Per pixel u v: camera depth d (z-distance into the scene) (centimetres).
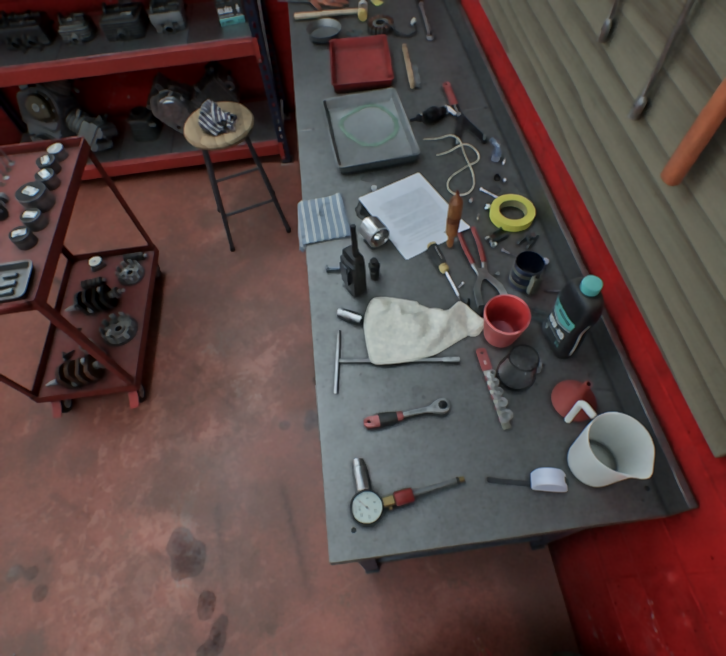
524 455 98.6
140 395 201.0
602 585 127.1
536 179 130.9
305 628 157.6
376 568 162.9
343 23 194.8
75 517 180.9
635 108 81.8
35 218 152.6
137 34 225.7
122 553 173.2
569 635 152.1
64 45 226.8
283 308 226.0
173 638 158.3
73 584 168.8
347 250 112.0
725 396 72.8
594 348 110.5
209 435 195.1
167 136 278.6
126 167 269.3
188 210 264.8
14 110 280.8
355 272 113.3
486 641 152.7
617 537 115.5
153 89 253.6
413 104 163.3
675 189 77.7
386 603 159.9
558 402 102.4
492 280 120.5
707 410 77.0
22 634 161.6
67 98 255.6
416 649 152.7
